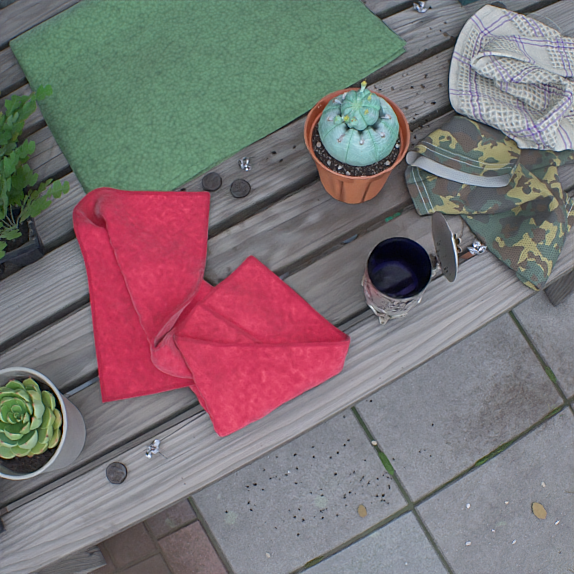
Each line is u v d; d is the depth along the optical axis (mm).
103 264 601
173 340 562
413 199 613
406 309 558
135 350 581
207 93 663
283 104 656
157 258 594
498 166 601
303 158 641
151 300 580
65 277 611
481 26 672
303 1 699
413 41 682
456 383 1362
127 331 587
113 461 556
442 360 1378
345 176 542
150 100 664
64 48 683
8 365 586
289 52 676
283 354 556
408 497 1298
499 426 1329
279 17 692
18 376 514
